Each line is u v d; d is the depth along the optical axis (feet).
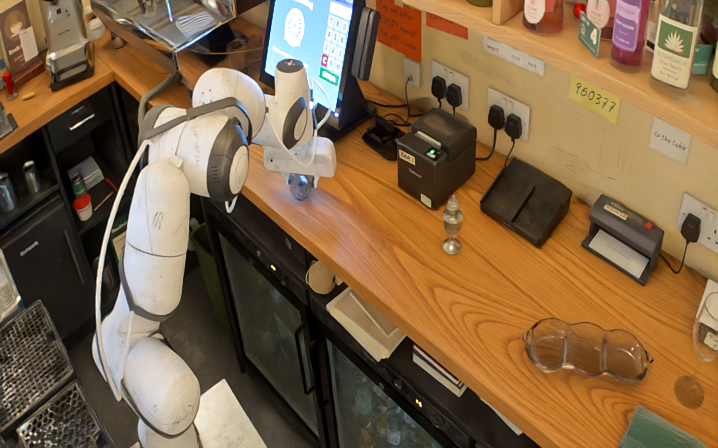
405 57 6.076
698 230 4.162
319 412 6.583
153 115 3.245
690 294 4.236
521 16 4.239
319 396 6.083
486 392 3.897
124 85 7.407
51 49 7.421
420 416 4.850
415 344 4.741
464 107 5.735
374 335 4.938
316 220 5.137
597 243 4.658
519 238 4.817
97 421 3.743
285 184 5.515
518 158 5.495
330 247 4.895
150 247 2.976
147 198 2.956
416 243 4.860
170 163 3.111
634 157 4.506
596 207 4.572
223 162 3.125
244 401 8.047
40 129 7.332
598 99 4.566
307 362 6.256
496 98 5.379
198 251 8.250
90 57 7.509
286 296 5.987
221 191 3.182
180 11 6.705
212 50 6.263
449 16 4.437
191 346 8.761
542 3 3.890
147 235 2.965
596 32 3.685
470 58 5.466
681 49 3.209
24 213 7.505
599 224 4.549
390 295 4.493
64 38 7.436
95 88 7.485
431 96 6.068
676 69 3.285
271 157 5.098
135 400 3.061
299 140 4.546
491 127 5.607
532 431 3.673
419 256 4.756
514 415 3.756
